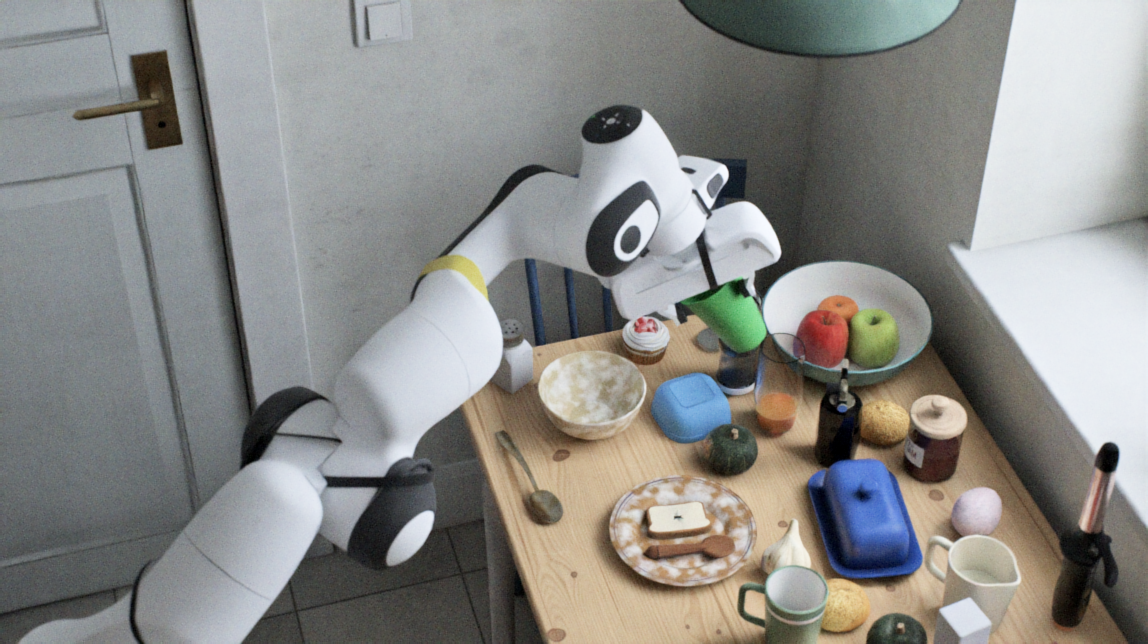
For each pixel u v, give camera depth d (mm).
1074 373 2422
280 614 3298
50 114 2689
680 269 2148
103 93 2692
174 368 3051
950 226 2654
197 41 2671
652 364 2673
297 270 2965
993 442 2557
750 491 2490
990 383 2625
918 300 2679
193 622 1766
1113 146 2554
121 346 2993
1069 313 2508
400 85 2824
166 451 3166
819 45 1840
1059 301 2526
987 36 2437
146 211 2841
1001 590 2246
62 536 3221
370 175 2914
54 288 2885
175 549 1792
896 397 2623
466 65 2835
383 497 1832
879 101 2813
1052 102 2470
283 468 1807
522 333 2583
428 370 1840
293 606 3311
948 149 2613
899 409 2558
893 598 2355
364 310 3085
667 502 2465
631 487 2496
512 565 2894
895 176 2808
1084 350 2454
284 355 3069
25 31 2604
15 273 2847
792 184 3178
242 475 1800
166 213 2853
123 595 3332
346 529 1843
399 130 2876
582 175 2011
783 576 2266
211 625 1771
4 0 2559
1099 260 2589
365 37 2742
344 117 2832
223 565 1766
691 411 2541
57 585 3288
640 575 2383
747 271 2182
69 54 2637
